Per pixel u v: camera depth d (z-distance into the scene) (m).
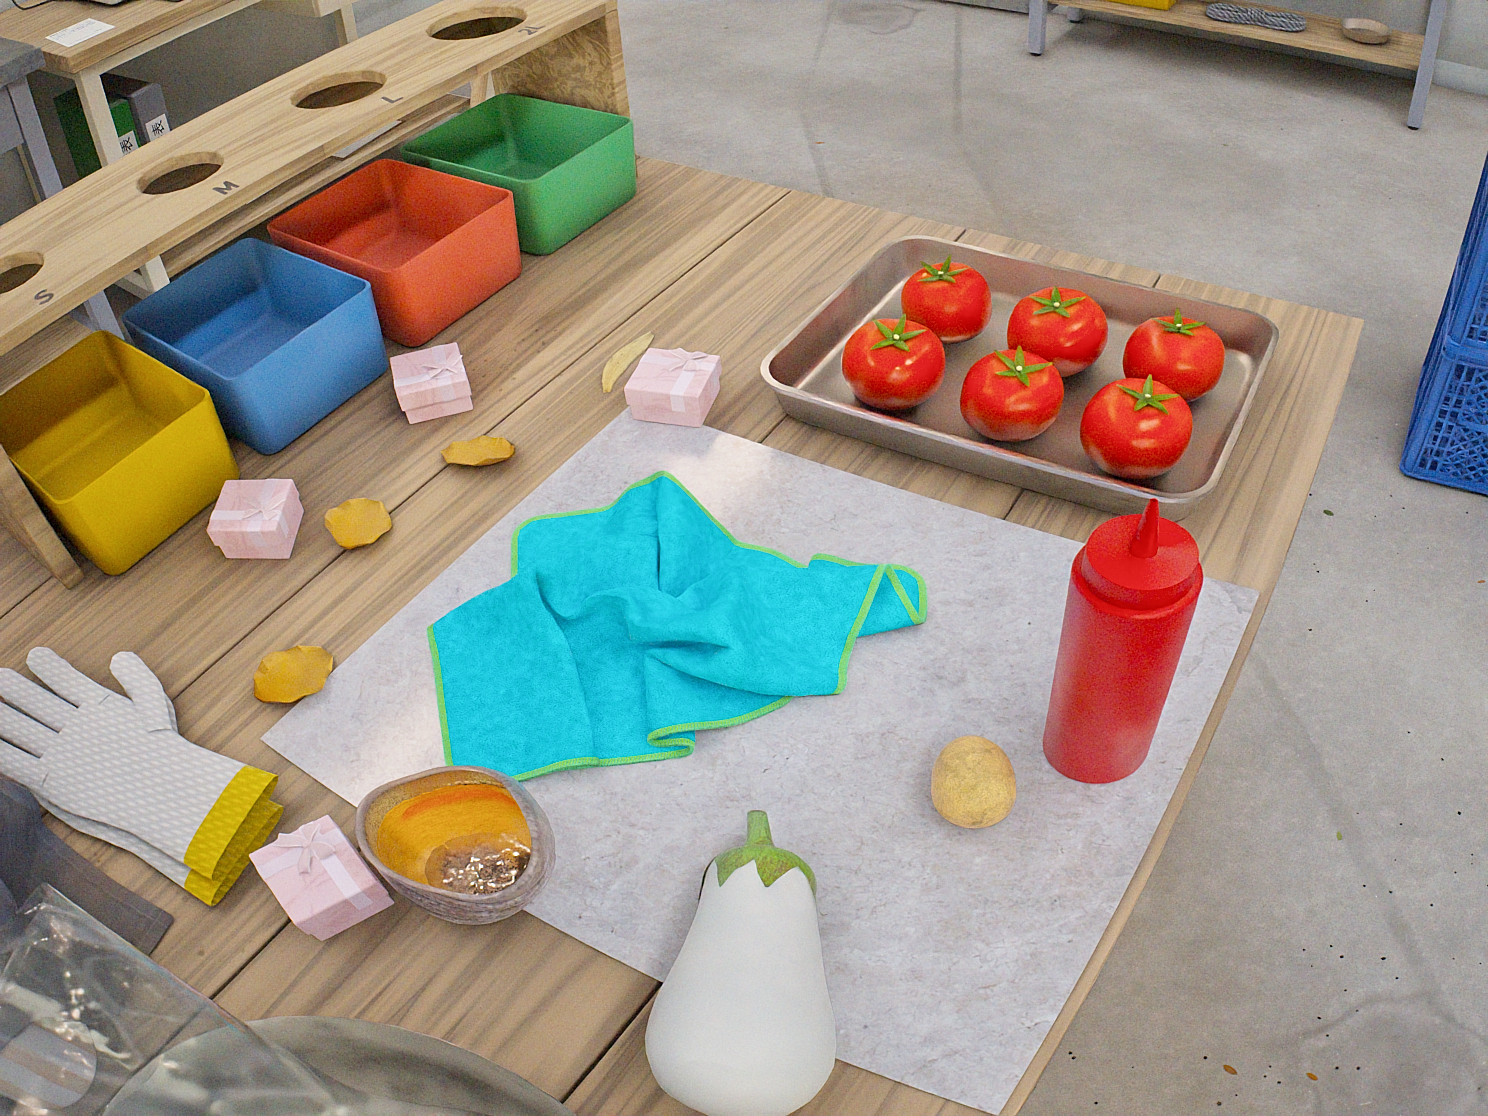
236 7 2.002
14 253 0.625
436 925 0.445
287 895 0.418
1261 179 2.772
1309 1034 0.985
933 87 3.234
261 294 0.883
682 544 0.655
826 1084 0.387
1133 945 1.120
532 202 0.950
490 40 0.924
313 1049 0.319
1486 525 1.722
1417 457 1.807
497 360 0.858
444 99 2.755
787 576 0.638
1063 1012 0.422
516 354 0.865
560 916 0.458
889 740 0.567
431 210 0.983
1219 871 1.207
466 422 0.792
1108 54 3.470
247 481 0.679
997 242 1.014
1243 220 2.596
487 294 0.923
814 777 0.545
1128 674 0.476
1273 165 2.839
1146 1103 0.924
